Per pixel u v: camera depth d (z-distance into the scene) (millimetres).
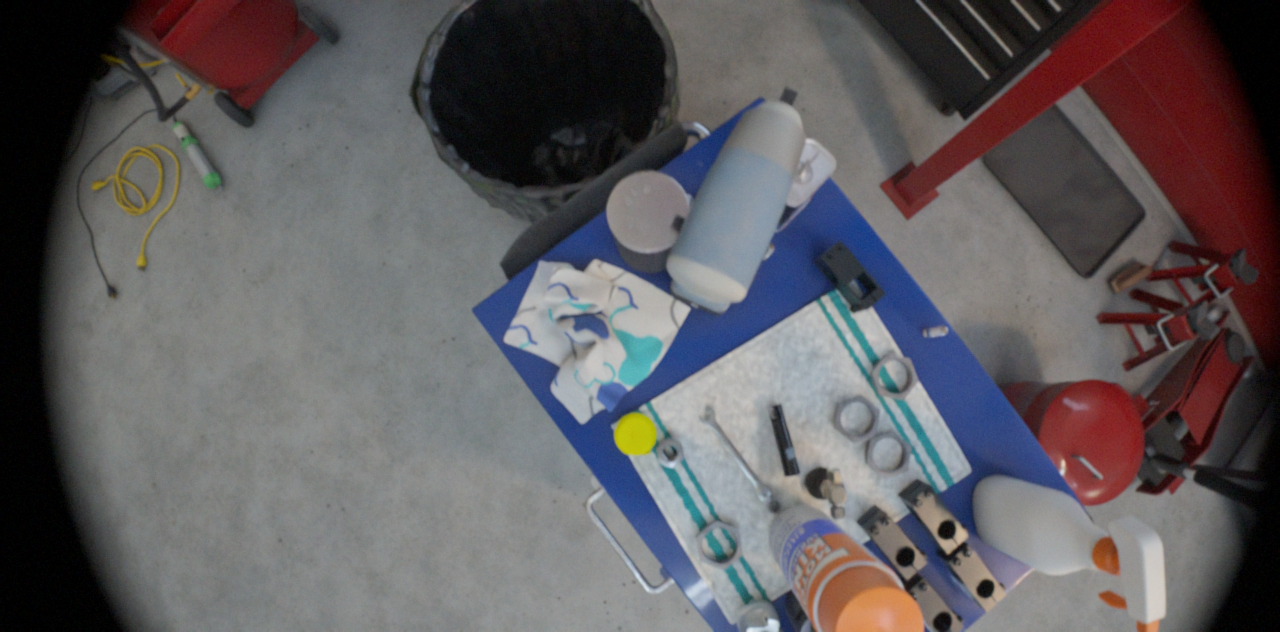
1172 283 1629
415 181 1665
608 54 1282
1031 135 1674
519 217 1166
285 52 1552
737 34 1711
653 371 659
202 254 1645
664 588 651
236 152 1680
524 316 665
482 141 1283
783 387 653
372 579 1545
